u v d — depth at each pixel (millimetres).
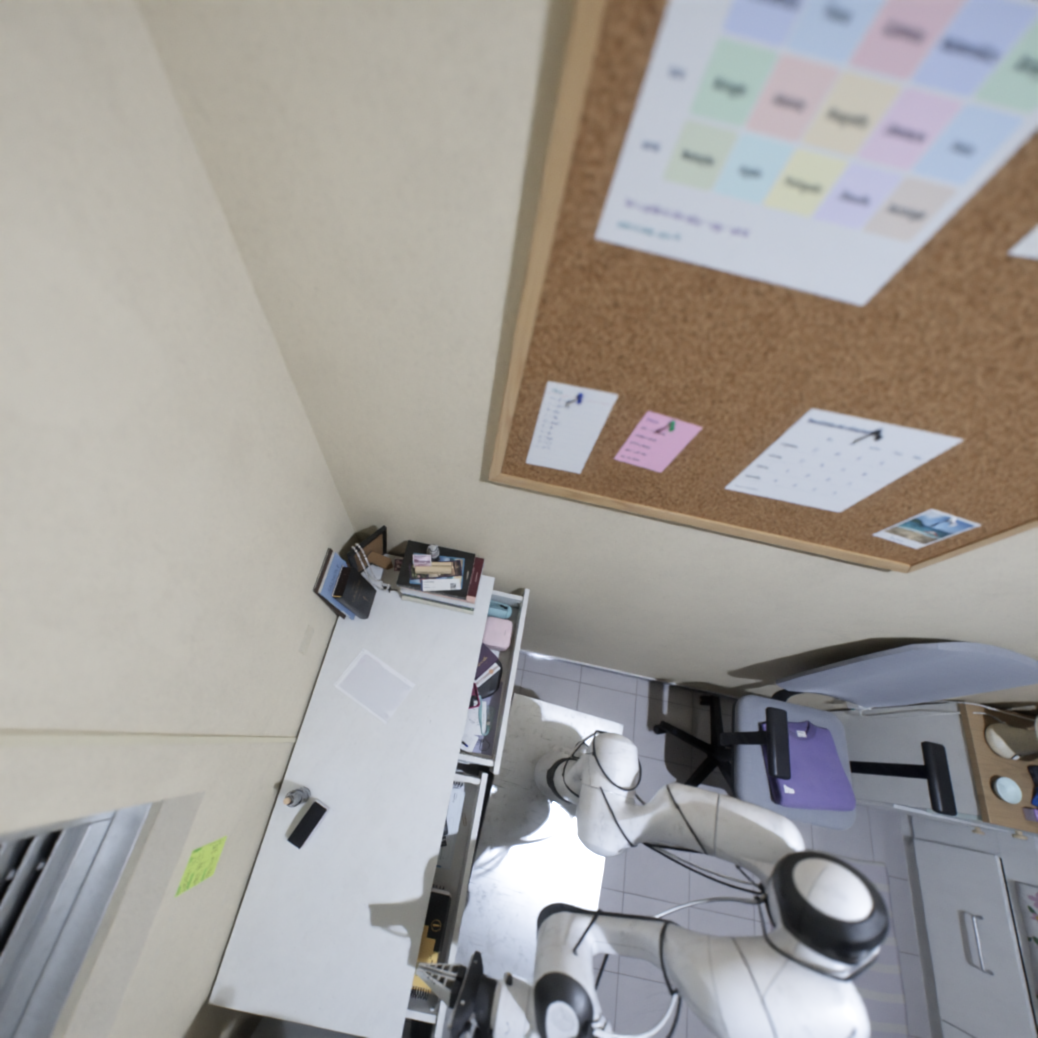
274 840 836
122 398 338
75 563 330
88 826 515
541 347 449
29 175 249
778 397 448
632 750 711
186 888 601
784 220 313
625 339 423
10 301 253
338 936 792
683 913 1525
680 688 1813
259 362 503
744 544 730
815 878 430
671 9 238
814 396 438
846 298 351
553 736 1081
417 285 425
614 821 652
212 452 456
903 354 383
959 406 417
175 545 432
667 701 1790
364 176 349
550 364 466
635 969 1456
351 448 702
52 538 308
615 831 651
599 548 845
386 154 333
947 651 856
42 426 285
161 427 382
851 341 382
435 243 386
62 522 313
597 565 915
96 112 276
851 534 631
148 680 436
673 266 355
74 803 378
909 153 270
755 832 535
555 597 1140
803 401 446
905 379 403
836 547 668
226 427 470
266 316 495
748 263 342
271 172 360
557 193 323
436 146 322
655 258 353
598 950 591
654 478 605
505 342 464
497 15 259
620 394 484
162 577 424
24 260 255
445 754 918
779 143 278
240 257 434
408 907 817
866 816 1696
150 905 545
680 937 505
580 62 261
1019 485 489
